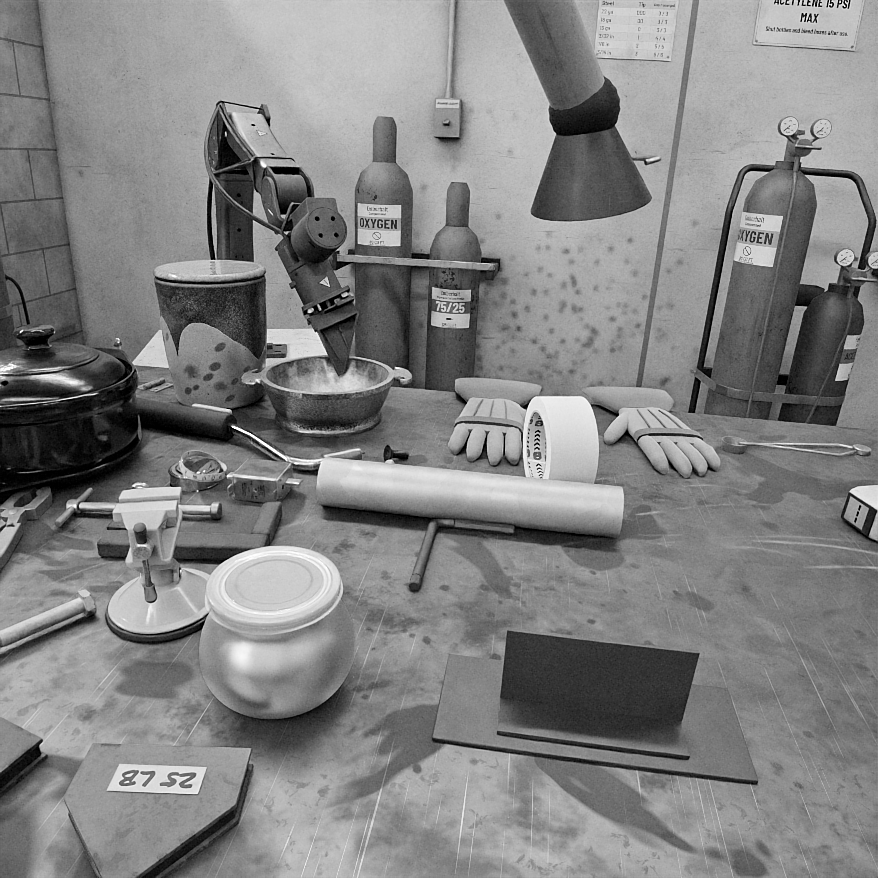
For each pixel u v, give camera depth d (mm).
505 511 640
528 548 629
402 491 650
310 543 621
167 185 2798
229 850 337
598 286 2694
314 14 2468
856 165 2384
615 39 2352
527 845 348
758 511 716
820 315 2202
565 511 631
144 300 3014
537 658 423
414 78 2504
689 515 702
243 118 1027
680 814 368
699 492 754
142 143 2746
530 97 2470
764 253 2120
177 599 500
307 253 893
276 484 679
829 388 2252
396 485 652
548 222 2630
